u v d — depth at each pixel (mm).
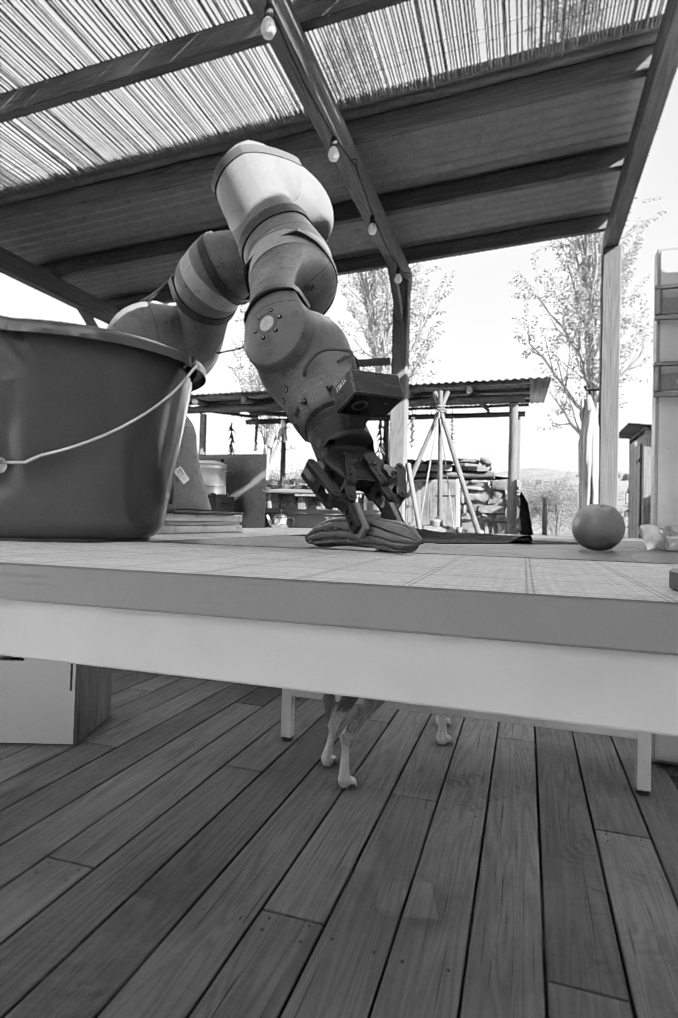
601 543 839
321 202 1027
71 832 1620
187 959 1168
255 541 867
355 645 343
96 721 2399
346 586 335
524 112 2648
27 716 2228
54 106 2406
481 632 312
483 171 3074
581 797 1906
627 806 1855
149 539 831
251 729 2435
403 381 3808
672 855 1586
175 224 3531
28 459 662
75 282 4306
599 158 2935
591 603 296
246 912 1309
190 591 365
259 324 770
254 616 352
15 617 418
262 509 4088
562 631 300
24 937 1219
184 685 3041
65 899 1340
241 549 654
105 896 1353
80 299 4148
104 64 2291
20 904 1320
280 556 550
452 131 2758
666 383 2203
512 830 1688
